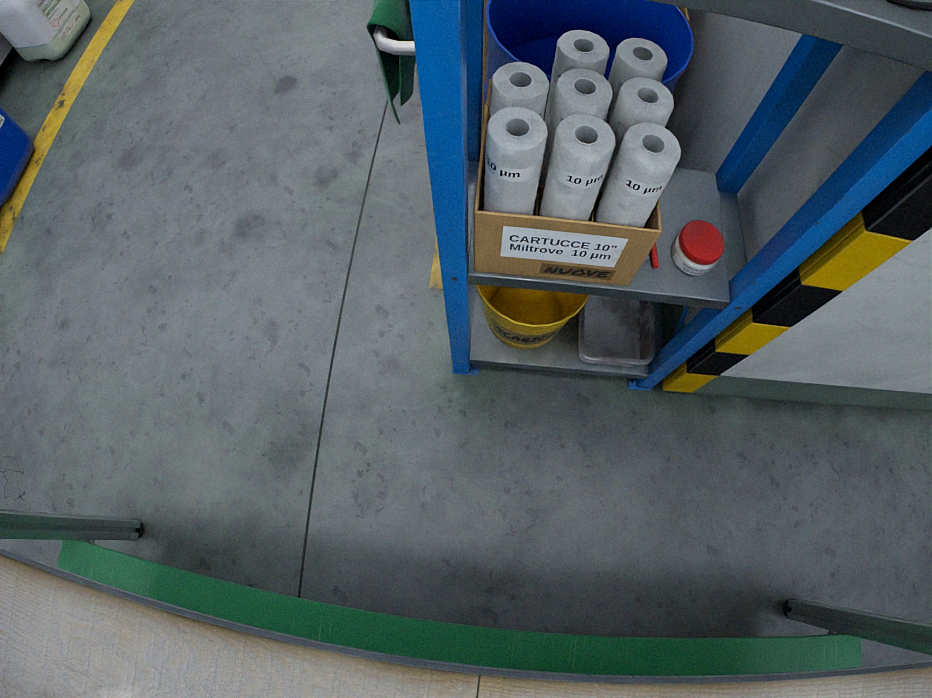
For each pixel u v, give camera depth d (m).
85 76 1.556
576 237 0.620
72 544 0.850
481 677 0.388
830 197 0.479
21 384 1.190
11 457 1.126
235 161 1.402
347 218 1.336
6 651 0.375
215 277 1.285
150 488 1.114
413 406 1.184
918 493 1.105
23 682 0.367
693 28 1.040
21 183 1.406
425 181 1.371
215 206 1.354
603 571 1.071
